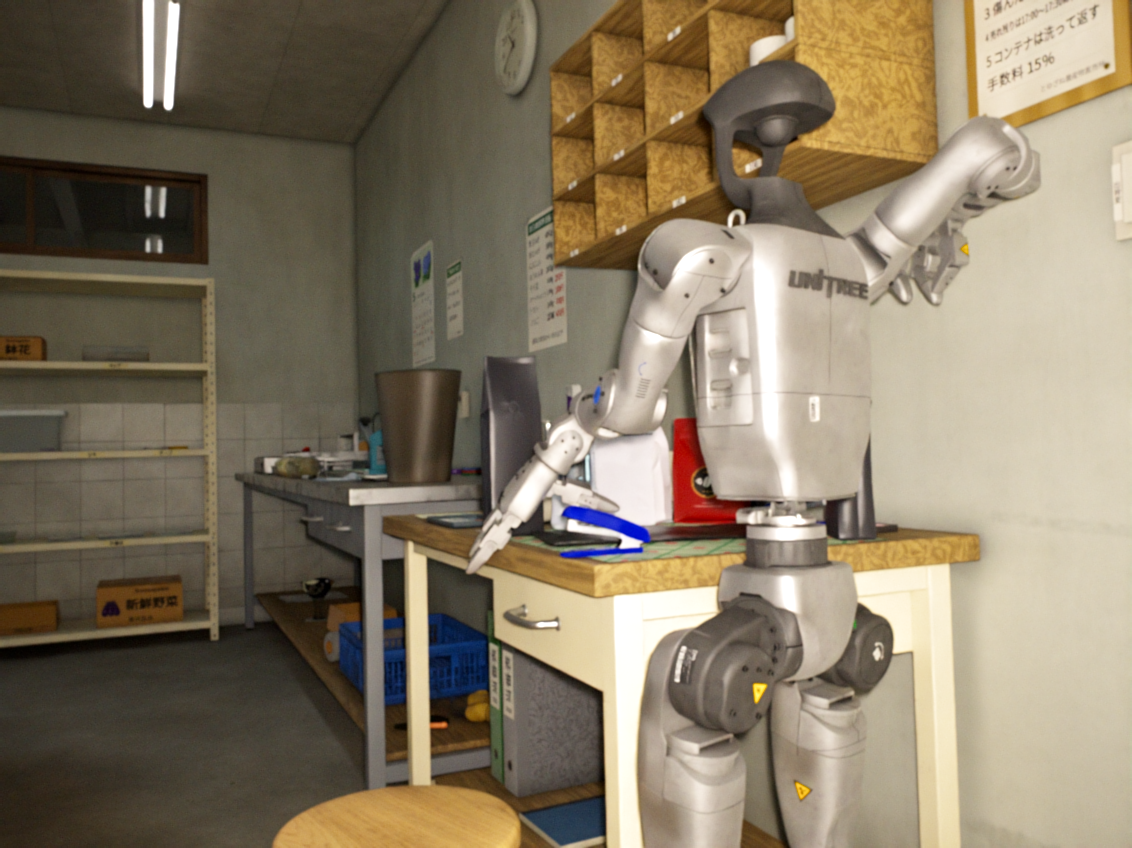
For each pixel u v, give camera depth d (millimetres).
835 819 1098
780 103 996
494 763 2054
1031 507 1300
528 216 2998
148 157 5014
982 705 1379
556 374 2803
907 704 1516
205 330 5080
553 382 2824
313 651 3429
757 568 1010
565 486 1215
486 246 3370
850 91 1380
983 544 1375
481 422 1510
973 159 1004
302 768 2713
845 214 1640
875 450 1578
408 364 4387
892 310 1539
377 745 2187
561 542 1305
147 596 4590
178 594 4647
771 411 945
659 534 1399
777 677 973
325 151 5399
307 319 5317
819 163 1424
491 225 3319
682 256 922
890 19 1417
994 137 1002
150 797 2511
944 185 1026
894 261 1089
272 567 5182
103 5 3726
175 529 4899
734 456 989
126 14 3806
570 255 2072
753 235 959
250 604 4919
